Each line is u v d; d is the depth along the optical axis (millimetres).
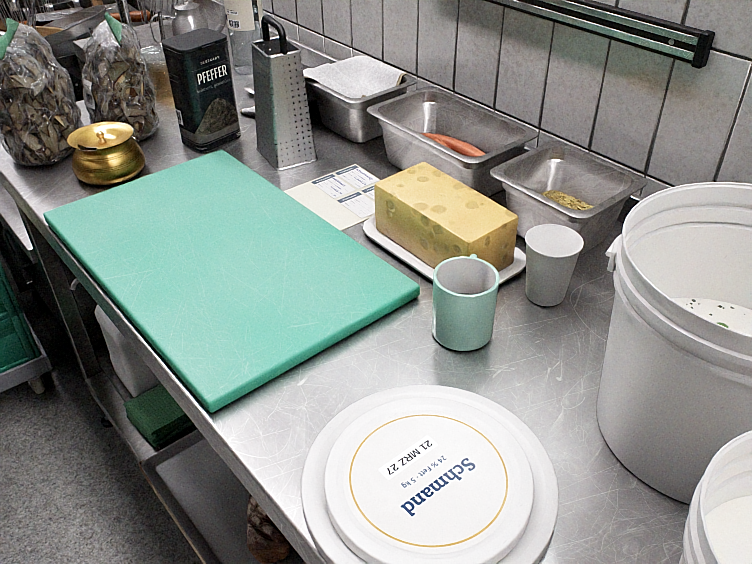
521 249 1045
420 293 967
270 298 928
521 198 1010
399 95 1300
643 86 1011
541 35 1114
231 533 1391
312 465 723
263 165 1260
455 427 741
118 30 1270
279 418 794
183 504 1445
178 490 1472
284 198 1127
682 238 758
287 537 721
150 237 1045
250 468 740
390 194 1010
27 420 1920
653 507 697
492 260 969
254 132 1365
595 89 1076
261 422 790
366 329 910
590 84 1079
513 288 973
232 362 834
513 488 681
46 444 1854
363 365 858
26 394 1996
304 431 779
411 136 1151
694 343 575
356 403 789
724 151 958
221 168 1208
